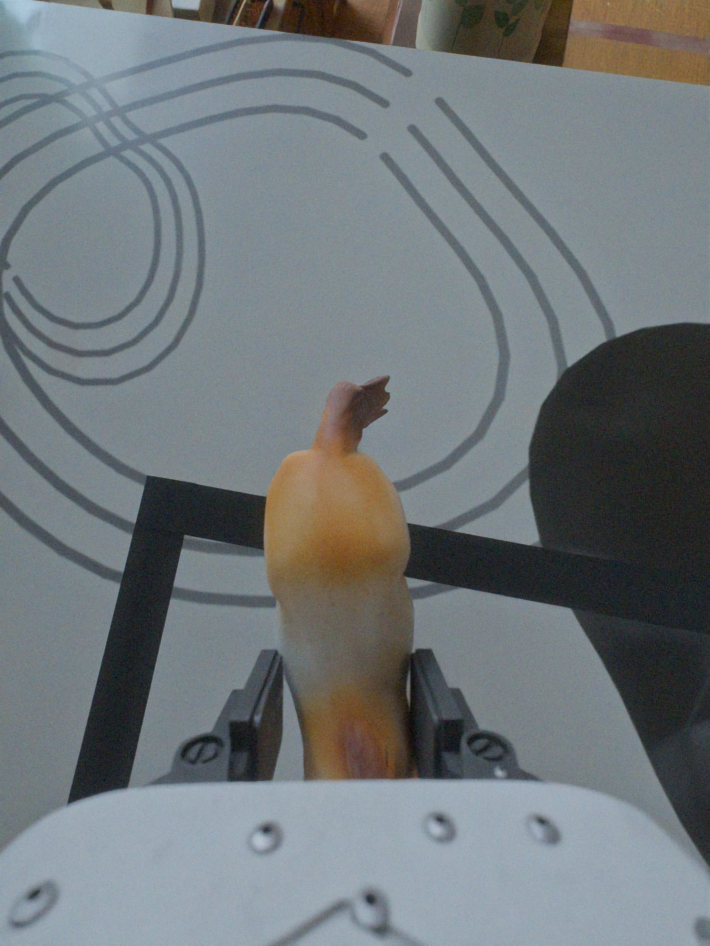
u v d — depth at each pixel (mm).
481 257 274
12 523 251
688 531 243
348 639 121
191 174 289
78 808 59
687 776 222
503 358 262
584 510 246
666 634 234
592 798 61
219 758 87
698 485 247
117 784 226
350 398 155
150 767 228
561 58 608
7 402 264
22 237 283
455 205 281
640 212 277
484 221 278
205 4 737
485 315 267
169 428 259
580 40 1165
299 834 54
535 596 238
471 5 503
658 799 220
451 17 525
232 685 234
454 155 287
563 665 232
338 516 124
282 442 256
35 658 238
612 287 269
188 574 244
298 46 305
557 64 607
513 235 276
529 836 54
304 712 125
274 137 292
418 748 119
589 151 286
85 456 257
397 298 270
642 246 273
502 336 265
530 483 249
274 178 287
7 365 268
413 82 298
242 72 302
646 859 52
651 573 239
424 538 245
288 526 126
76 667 237
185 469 255
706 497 246
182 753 90
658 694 229
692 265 270
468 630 236
